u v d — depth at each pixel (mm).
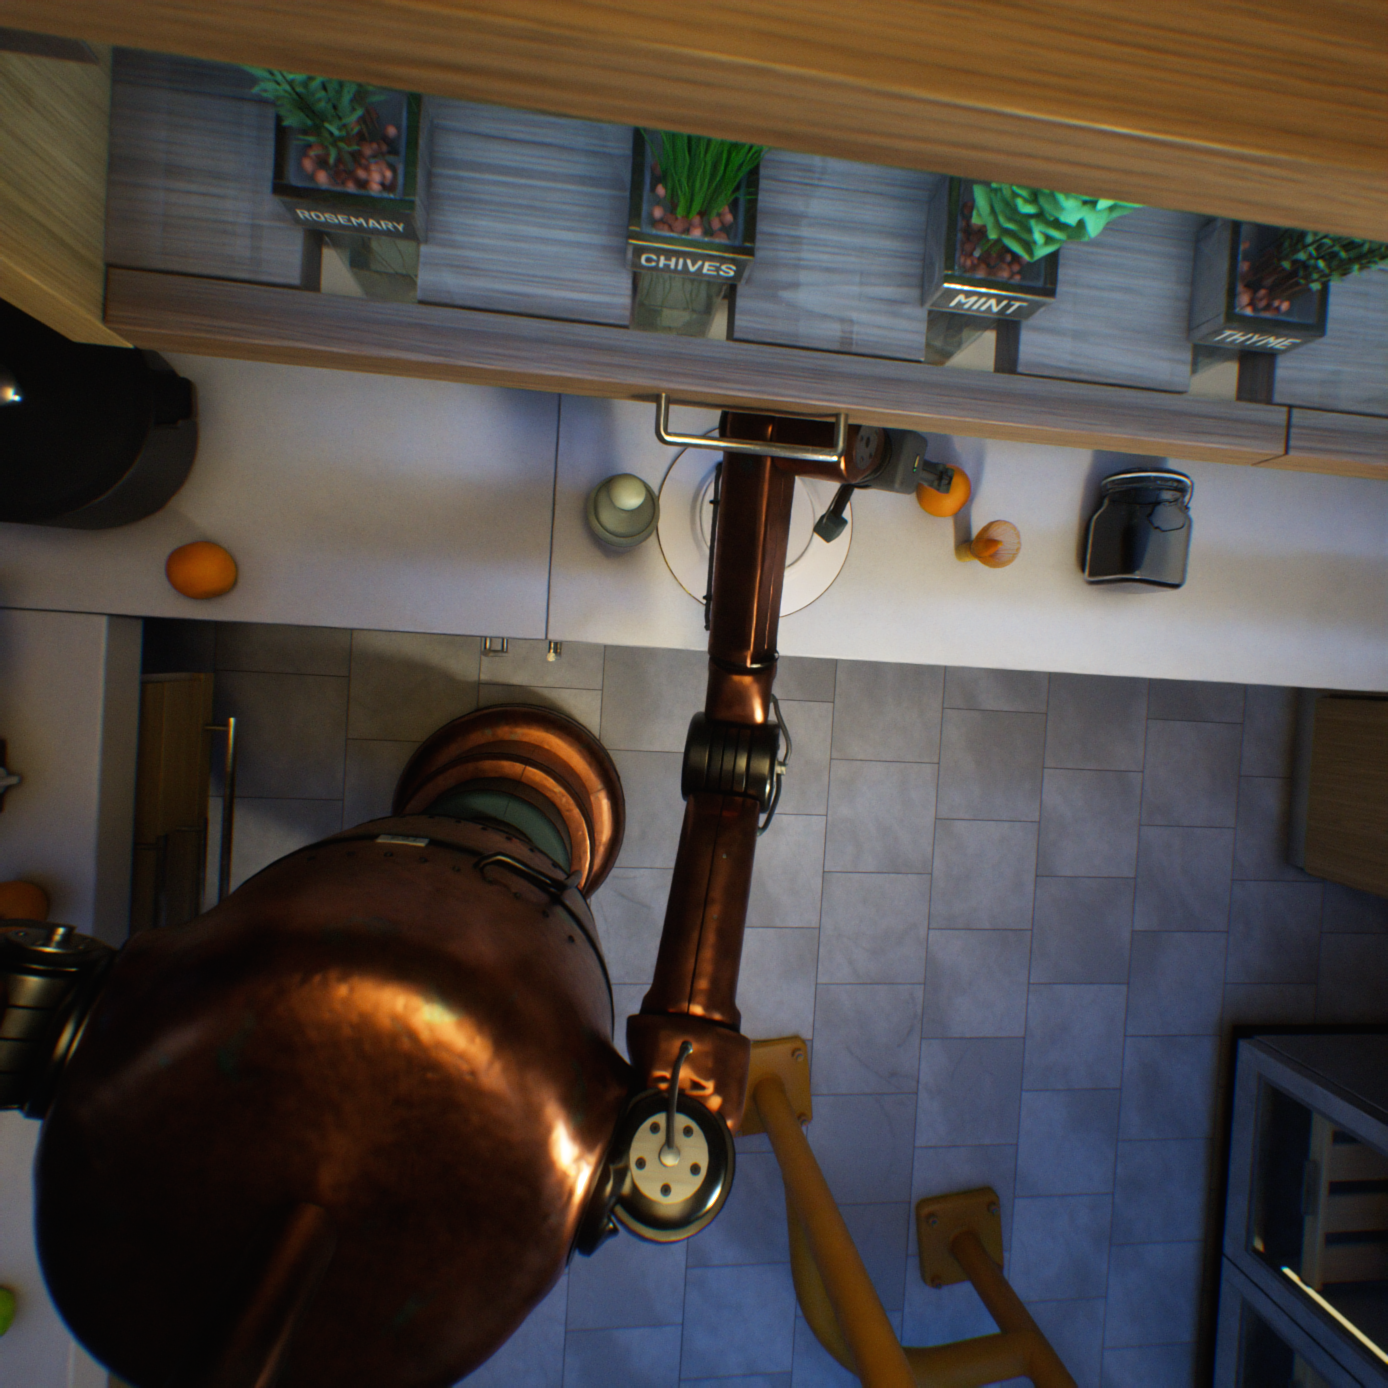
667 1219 566
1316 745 2070
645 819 1956
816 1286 1628
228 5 245
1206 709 2169
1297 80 285
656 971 695
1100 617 1116
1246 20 282
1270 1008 2222
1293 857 2190
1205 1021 2193
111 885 974
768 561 756
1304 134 286
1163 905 2166
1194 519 1133
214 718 1808
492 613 997
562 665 1917
